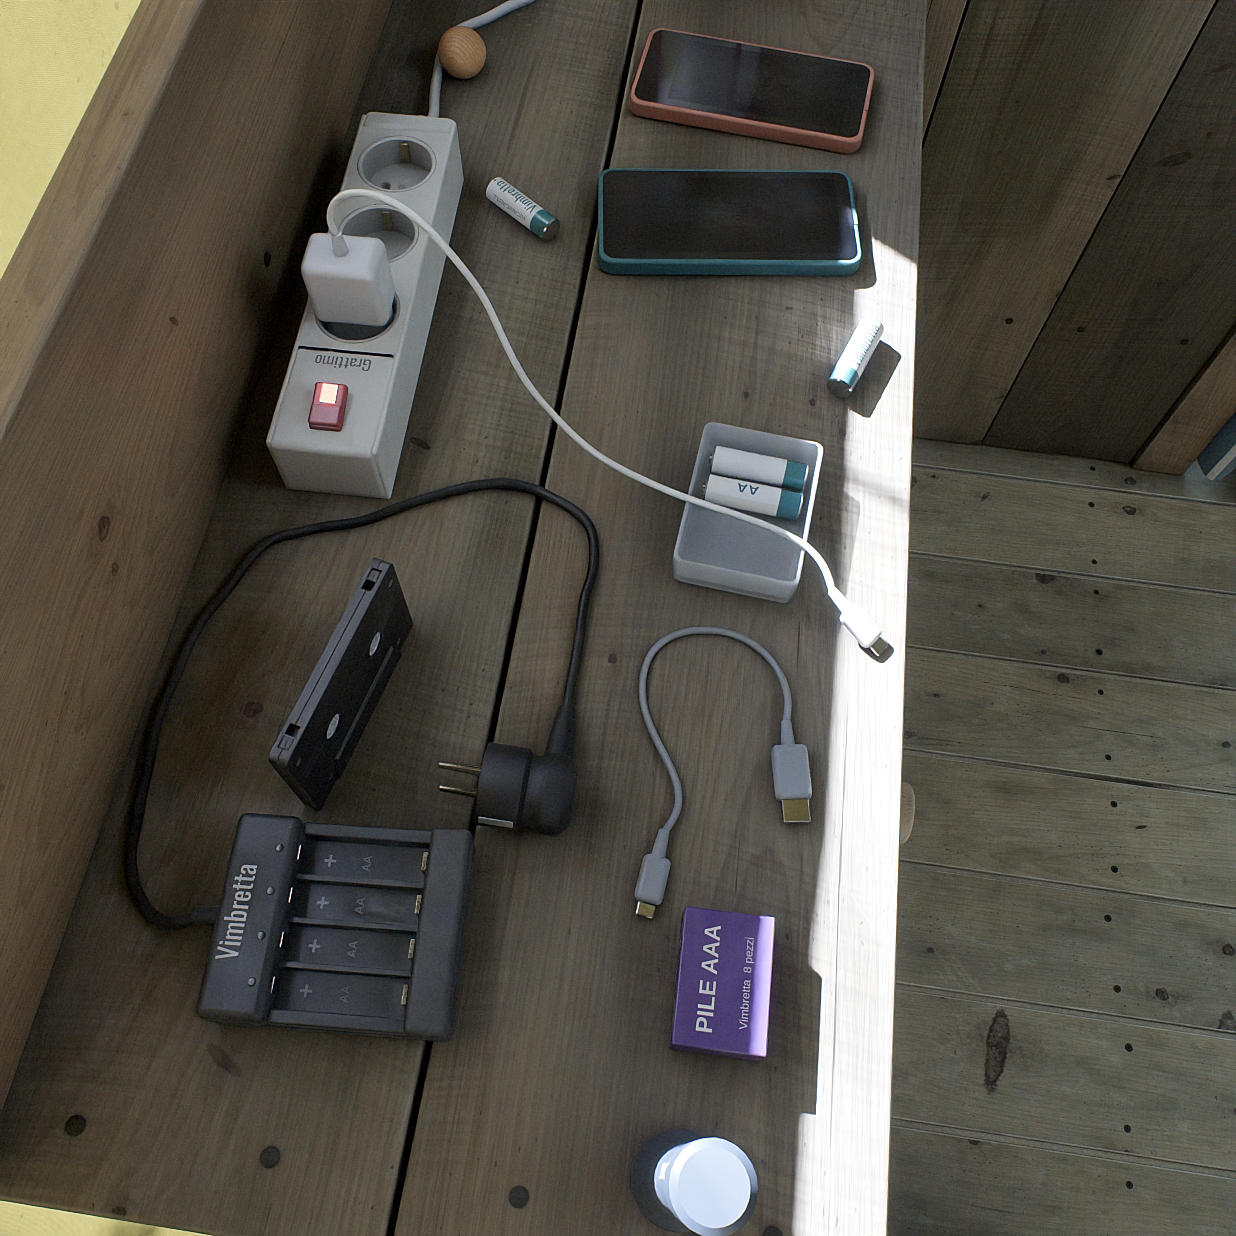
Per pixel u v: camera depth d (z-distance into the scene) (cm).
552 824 47.6
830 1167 44.3
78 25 54.3
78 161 44.4
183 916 47.1
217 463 56.6
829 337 62.7
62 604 44.0
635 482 58.3
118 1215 43.3
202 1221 43.2
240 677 53.1
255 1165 44.1
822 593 55.6
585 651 54.0
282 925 45.7
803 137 68.5
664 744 52.0
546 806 47.3
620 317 63.1
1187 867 128.7
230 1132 44.6
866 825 50.4
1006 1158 115.2
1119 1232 112.4
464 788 49.7
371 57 71.6
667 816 50.5
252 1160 44.1
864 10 74.9
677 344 62.3
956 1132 116.6
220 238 53.5
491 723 52.9
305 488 57.3
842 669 53.8
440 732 52.1
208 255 52.5
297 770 46.0
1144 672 139.4
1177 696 138.1
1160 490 151.3
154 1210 43.3
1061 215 116.9
